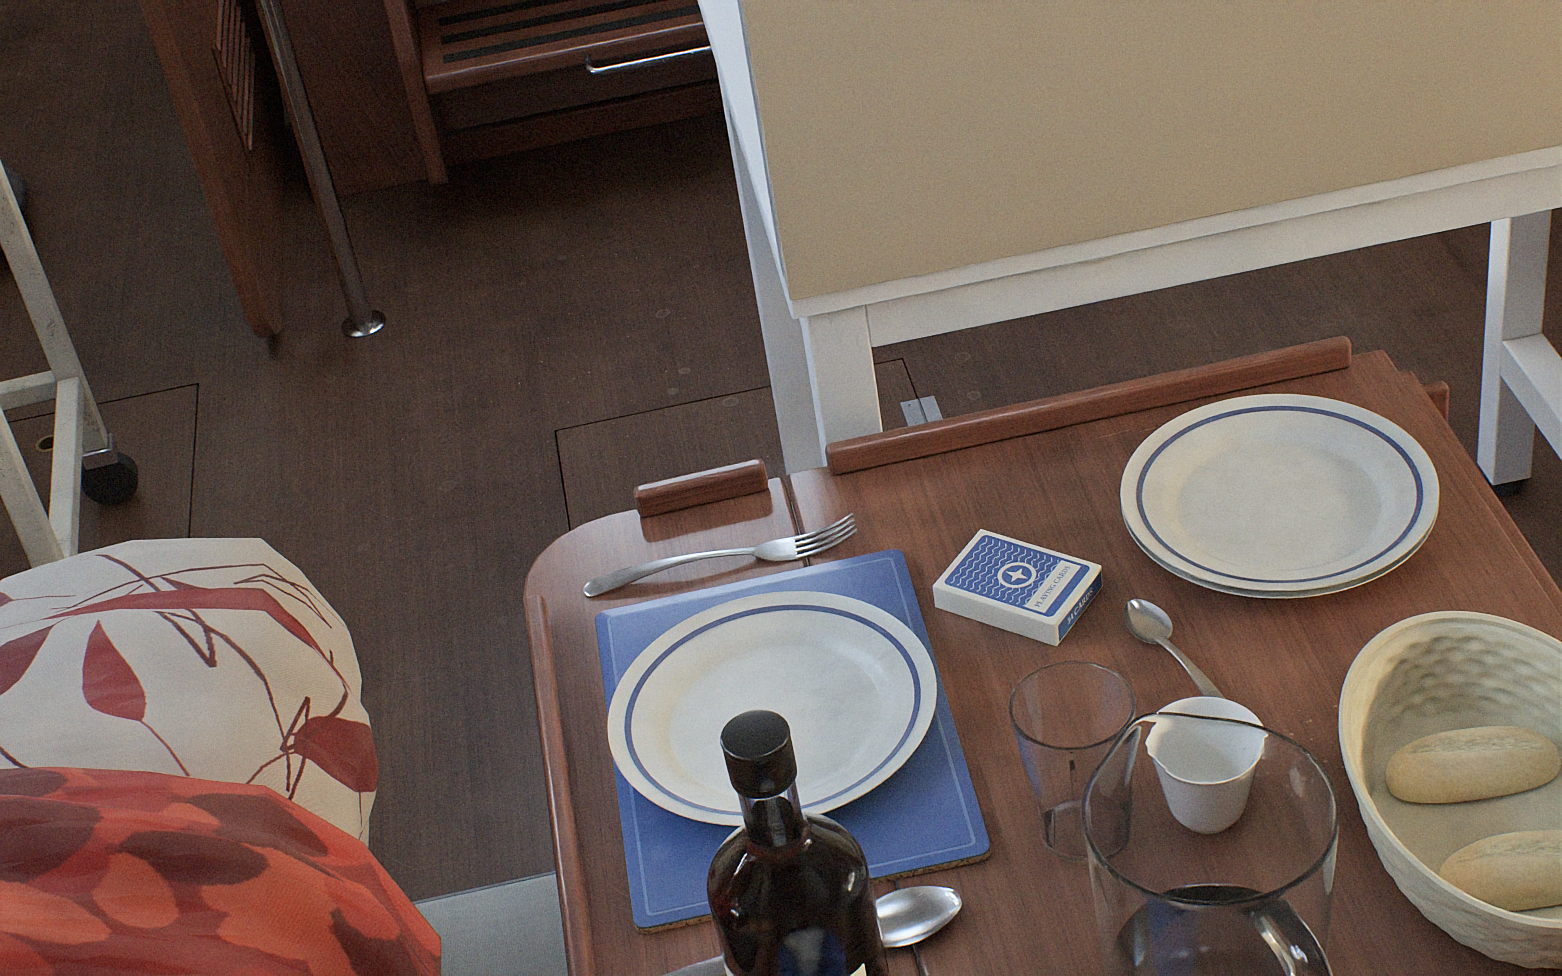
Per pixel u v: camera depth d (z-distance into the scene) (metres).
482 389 3.108
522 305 3.256
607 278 3.282
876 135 1.624
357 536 2.893
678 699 1.514
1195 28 1.615
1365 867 1.341
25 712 1.359
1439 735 1.368
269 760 1.338
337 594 2.809
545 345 3.171
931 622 1.554
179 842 1.149
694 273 3.263
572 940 1.349
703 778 1.455
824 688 1.502
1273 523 1.570
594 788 1.477
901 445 1.681
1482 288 2.991
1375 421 1.620
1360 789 1.304
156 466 3.068
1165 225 1.715
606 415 3.025
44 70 4.042
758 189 1.823
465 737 2.583
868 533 1.635
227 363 3.239
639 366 3.102
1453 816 1.357
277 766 1.341
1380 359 1.714
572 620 1.608
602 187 3.481
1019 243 1.696
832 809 1.398
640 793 1.459
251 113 3.367
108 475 2.982
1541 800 1.358
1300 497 1.588
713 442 2.949
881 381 3.004
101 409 3.191
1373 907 1.318
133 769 1.323
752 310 3.171
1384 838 1.280
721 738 1.107
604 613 1.599
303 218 3.525
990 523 1.626
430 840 2.466
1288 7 1.617
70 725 1.338
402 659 2.700
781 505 1.672
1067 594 1.528
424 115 3.326
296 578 1.489
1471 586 1.513
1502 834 1.305
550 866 2.414
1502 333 2.528
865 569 1.594
